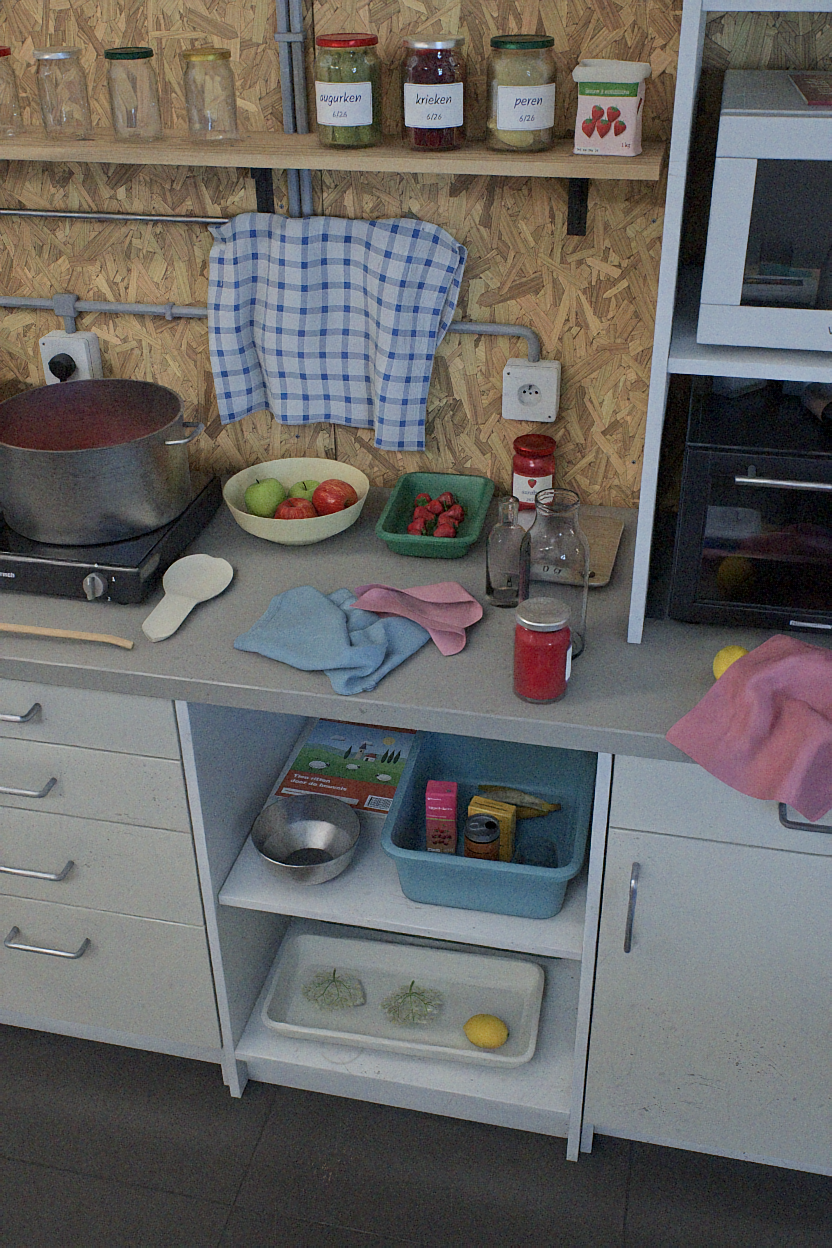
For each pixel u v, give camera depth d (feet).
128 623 5.711
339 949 7.275
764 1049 5.859
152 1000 6.701
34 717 5.814
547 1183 6.495
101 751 5.835
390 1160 6.625
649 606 5.770
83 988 6.782
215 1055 7.145
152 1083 7.070
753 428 5.254
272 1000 6.884
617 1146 6.676
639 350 6.215
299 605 5.766
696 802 5.207
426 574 6.064
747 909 5.443
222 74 5.978
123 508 5.869
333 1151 6.677
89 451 5.656
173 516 6.113
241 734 6.339
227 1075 7.001
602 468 6.586
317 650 5.371
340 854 6.396
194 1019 6.704
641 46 5.508
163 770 5.803
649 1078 6.139
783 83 4.963
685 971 5.716
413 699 5.153
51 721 5.803
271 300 6.265
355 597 5.766
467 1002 7.035
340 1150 6.682
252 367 6.570
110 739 5.777
